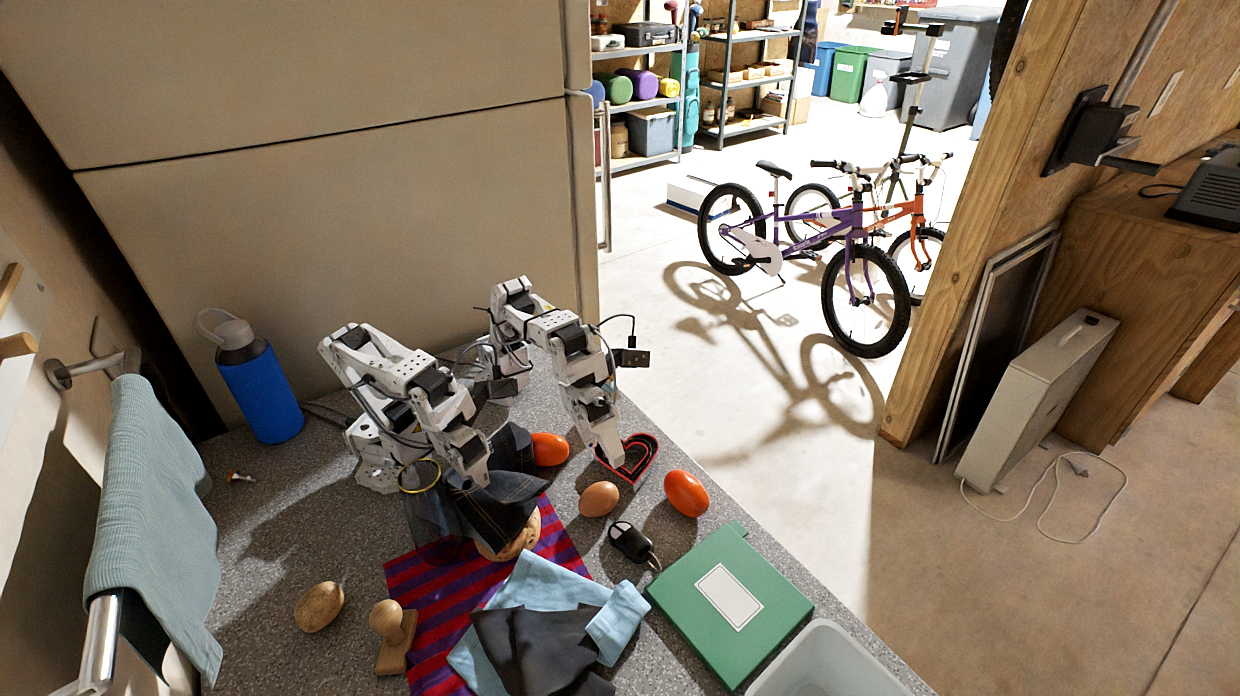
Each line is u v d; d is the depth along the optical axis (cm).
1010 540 170.0
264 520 73.1
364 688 56.5
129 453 45.3
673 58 444.4
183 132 70.9
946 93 518.7
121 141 68.0
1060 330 174.0
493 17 86.5
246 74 71.9
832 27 669.3
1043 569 162.3
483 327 112.8
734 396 225.4
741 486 187.8
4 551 39.4
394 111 84.3
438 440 65.4
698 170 449.1
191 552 47.1
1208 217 159.5
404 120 85.8
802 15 474.2
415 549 69.4
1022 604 153.8
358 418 77.8
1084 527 174.1
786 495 184.5
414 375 62.0
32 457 46.3
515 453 76.2
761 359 245.3
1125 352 181.3
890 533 172.2
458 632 61.0
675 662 58.4
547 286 117.8
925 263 274.9
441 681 56.9
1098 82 143.9
